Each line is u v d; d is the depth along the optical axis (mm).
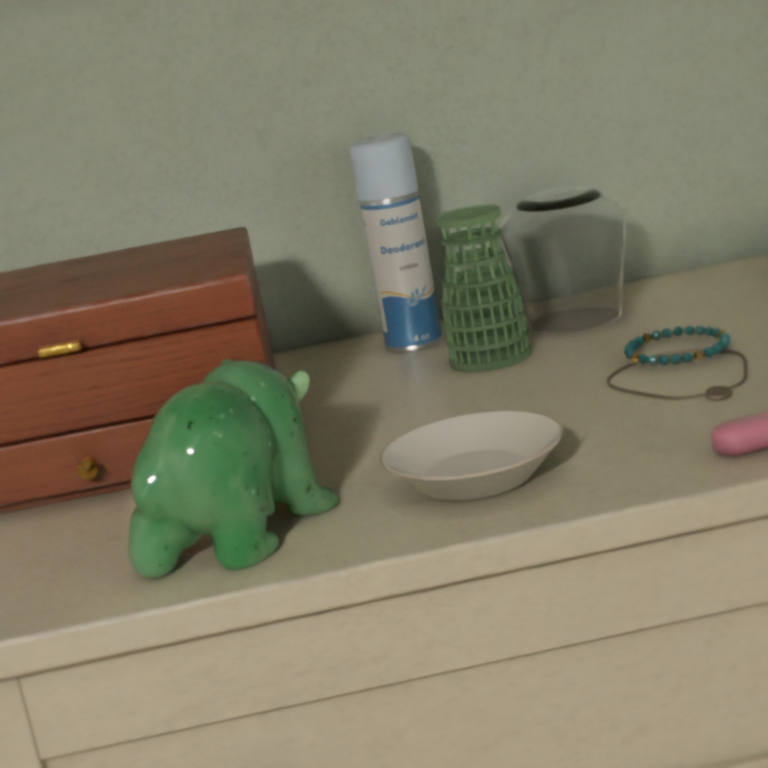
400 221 1219
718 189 1332
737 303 1219
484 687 913
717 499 878
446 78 1280
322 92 1270
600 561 893
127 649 859
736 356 1096
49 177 1262
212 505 869
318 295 1314
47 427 1022
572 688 921
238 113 1267
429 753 920
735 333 1147
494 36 1275
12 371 1010
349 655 889
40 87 1243
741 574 906
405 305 1238
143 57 1246
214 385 888
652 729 934
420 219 1232
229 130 1269
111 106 1253
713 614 919
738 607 911
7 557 970
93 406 1021
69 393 1017
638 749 937
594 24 1283
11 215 1266
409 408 1112
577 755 933
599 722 929
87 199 1270
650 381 1077
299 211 1294
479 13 1269
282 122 1273
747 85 1311
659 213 1331
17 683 869
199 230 1288
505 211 1315
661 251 1340
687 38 1295
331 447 1061
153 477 869
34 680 870
